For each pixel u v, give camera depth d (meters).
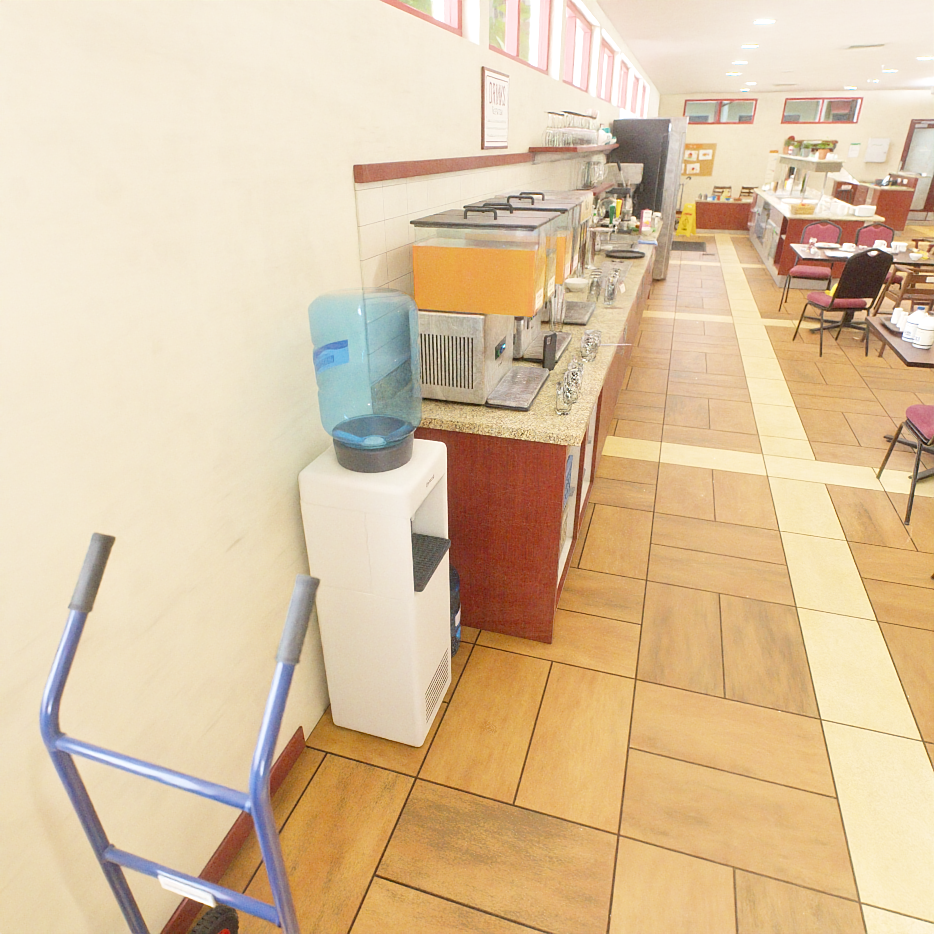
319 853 1.732
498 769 1.964
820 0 5.262
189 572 1.408
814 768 1.962
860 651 2.412
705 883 1.658
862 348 5.935
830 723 2.114
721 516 3.284
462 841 1.761
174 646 1.393
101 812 1.253
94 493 1.134
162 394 1.258
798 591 2.735
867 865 1.697
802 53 8.448
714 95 15.452
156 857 1.430
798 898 1.624
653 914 1.592
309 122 1.609
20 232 0.941
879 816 1.821
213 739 1.578
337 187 1.782
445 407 2.222
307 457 1.828
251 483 1.585
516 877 1.674
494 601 2.440
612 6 5.518
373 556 1.702
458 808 1.849
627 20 6.159
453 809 1.846
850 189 14.655
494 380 2.289
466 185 2.794
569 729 2.097
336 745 2.043
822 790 1.895
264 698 1.783
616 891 1.642
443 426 2.141
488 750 2.025
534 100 3.777
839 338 6.236
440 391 2.226
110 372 1.131
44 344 1.003
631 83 8.988
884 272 5.384
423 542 1.931
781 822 1.807
